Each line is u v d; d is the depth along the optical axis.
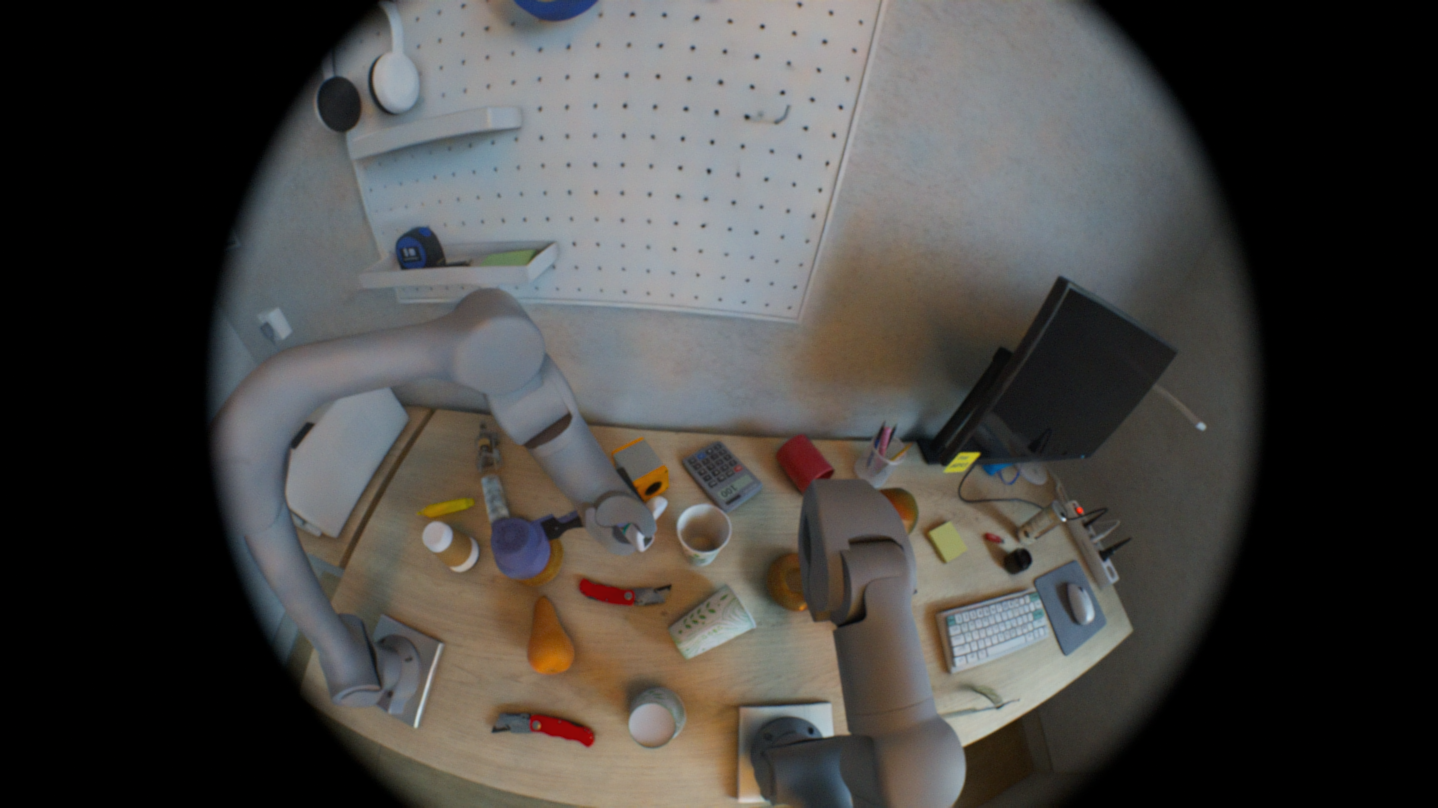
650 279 0.468
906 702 0.141
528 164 0.329
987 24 0.217
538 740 0.257
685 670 0.375
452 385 0.614
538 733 0.264
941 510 0.641
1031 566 0.538
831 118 0.320
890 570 0.211
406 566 0.367
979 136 0.333
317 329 0.448
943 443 0.736
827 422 0.758
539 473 0.570
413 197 0.318
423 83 0.217
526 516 0.501
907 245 0.464
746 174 0.371
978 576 0.522
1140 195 0.332
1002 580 0.514
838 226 0.446
